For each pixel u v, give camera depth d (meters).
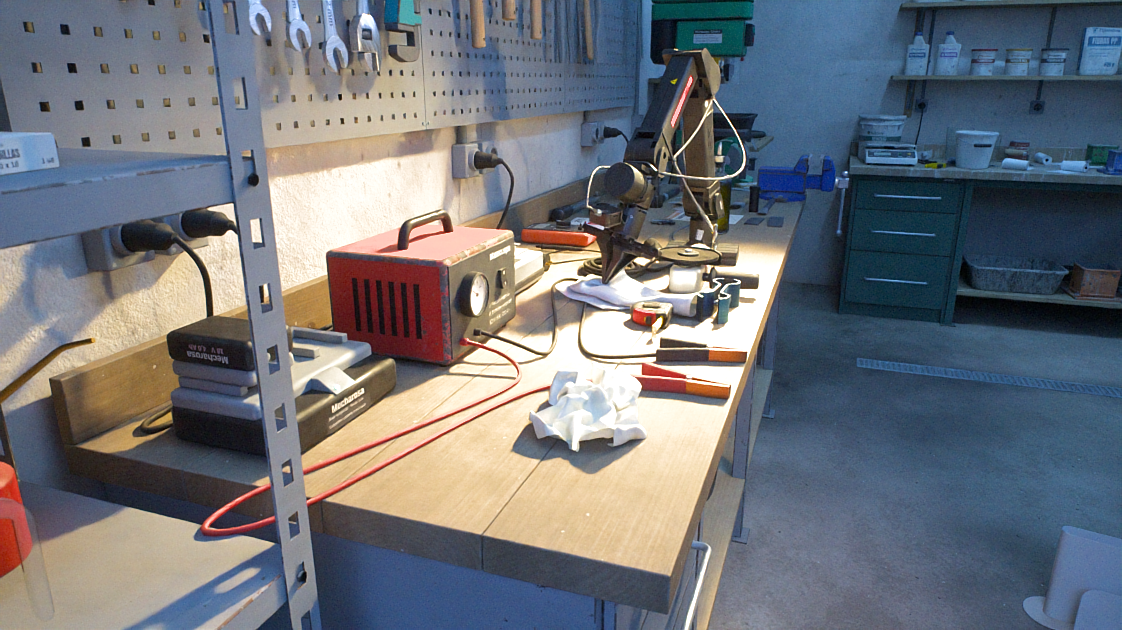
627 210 1.376
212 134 0.968
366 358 0.964
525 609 0.724
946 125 4.434
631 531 0.683
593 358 1.106
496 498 0.736
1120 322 4.184
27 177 0.433
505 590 0.725
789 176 2.538
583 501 0.731
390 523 0.711
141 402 0.916
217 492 0.780
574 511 0.714
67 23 0.774
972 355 3.676
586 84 2.341
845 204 4.748
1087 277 3.881
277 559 0.642
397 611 0.783
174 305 0.996
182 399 0.819
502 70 1.761
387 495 0.741
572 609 0.704
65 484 0.875
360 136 1.267
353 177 1.337
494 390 0.991
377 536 0.721
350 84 1.226
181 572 0.625
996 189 4.441
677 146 3.763
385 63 1.313
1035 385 3.308
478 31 1.515
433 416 0.915
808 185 2.541
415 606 0.772
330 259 1.065
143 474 0.812
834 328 4.070
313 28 1.128
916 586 1.999
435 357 1.052
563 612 0.709
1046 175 3.718
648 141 1.375
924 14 4.290
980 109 4.352
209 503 0.789
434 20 1.452
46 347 0.837
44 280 0.827
